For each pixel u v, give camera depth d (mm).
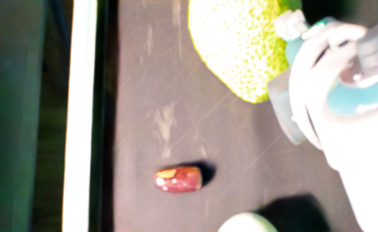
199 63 742
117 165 700
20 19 1048
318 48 365
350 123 271
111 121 716
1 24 1043
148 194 691
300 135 392
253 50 646
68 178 657
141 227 679
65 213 646
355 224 689
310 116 372
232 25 635
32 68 1021
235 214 688
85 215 646
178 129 716
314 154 713
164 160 704
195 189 681
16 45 1028
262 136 717
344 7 774
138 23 756
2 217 939
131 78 733
